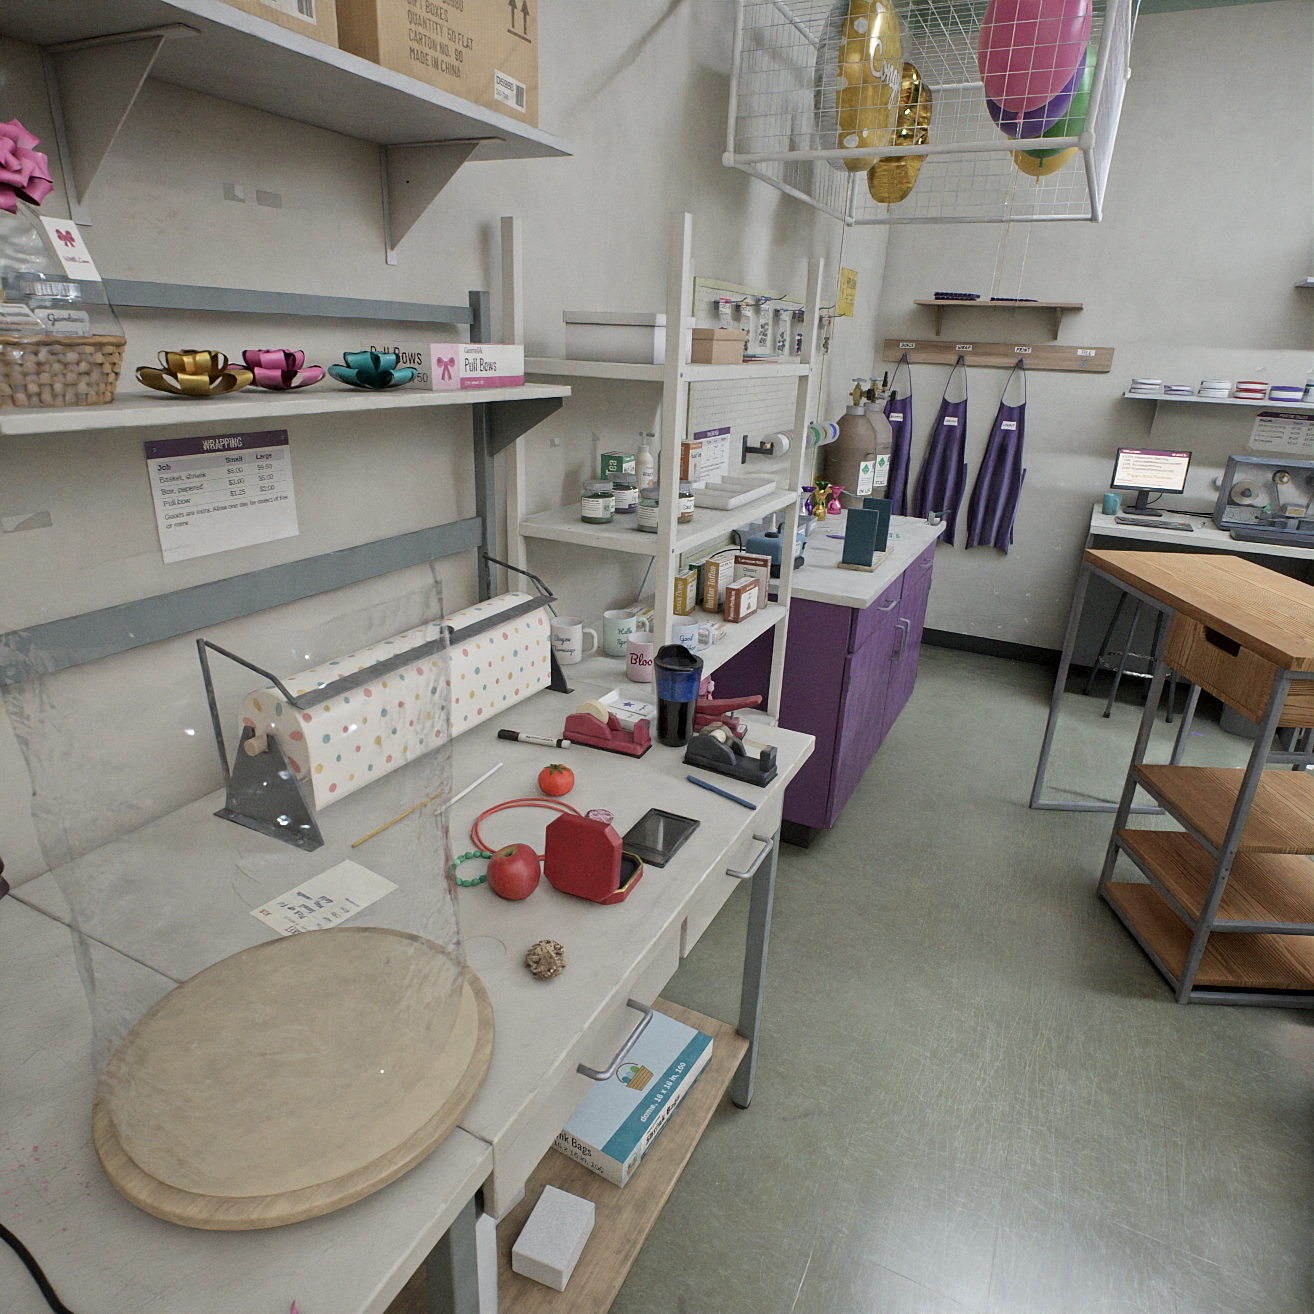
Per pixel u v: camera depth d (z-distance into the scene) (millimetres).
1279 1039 2166
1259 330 3859
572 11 1806
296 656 1477
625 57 2011
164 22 877
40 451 1056
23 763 1109
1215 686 2173
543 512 1999
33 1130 774
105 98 967
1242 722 3891
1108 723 3994
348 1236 695
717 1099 1686
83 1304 639
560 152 1422
